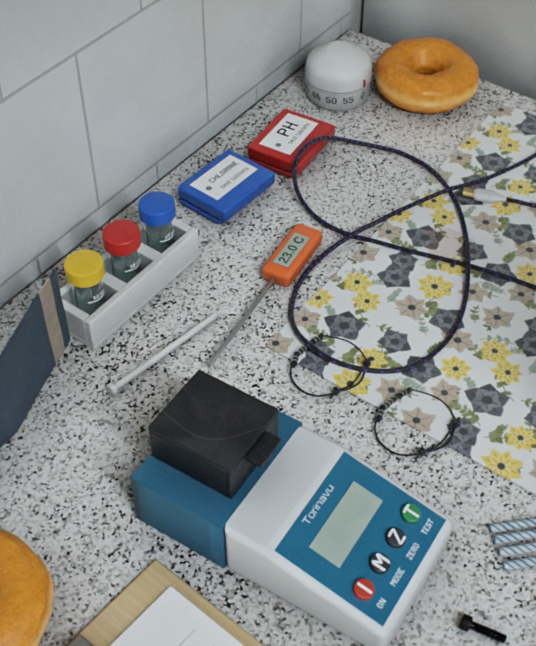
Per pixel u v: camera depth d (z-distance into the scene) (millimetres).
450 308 812
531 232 872
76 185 829
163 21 828
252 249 862
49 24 722
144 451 720
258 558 616
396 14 1082
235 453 618
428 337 791
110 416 741
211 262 851
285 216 890
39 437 729
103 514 685
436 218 885
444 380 761
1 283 805
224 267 847
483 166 934
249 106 998
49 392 757
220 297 823
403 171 932
